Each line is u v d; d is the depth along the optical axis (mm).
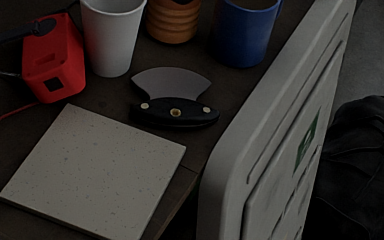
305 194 1348
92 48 825
